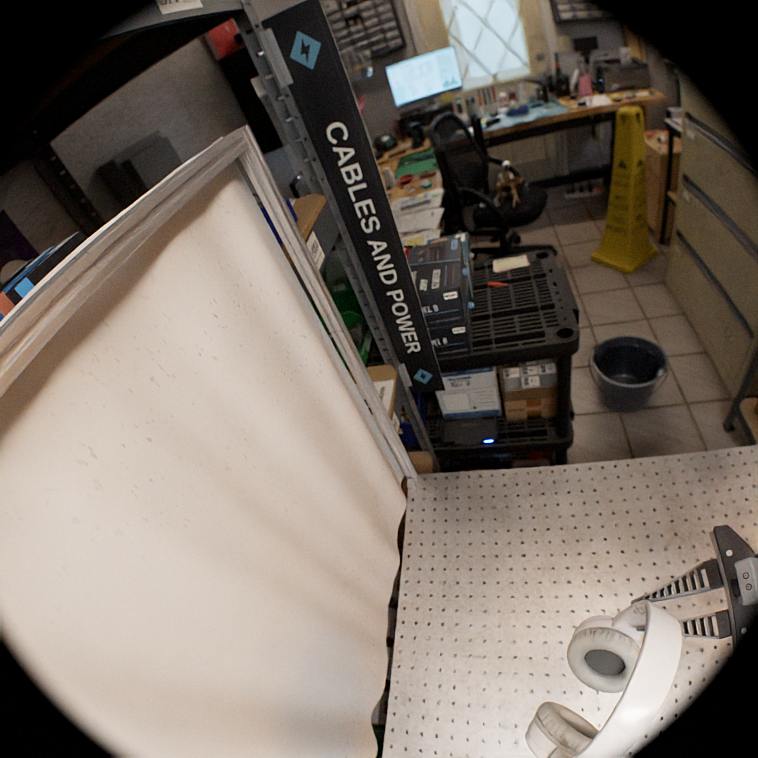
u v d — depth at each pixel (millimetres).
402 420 1415
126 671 240
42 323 193
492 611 670
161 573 278
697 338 1805
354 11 2580
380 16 2479
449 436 1383
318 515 527
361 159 687
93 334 255
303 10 518
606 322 2085
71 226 818
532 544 723
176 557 290
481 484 842
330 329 585
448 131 2291
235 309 402
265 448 434
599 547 676
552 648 598
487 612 671
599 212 2826
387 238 799
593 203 2939
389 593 743
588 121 2326
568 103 2405
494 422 1358
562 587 655
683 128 1502
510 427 1339
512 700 567
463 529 790
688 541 622
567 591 648
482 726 556
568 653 396
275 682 393
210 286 368
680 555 613
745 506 615
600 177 2983
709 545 603
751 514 601
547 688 561
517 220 2233
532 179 3375
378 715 806
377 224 779
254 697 360
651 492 703
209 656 314
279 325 488
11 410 194
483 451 1342
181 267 335
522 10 2409
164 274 318
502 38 2601
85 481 231
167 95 1116
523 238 2916
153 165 941
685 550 615
